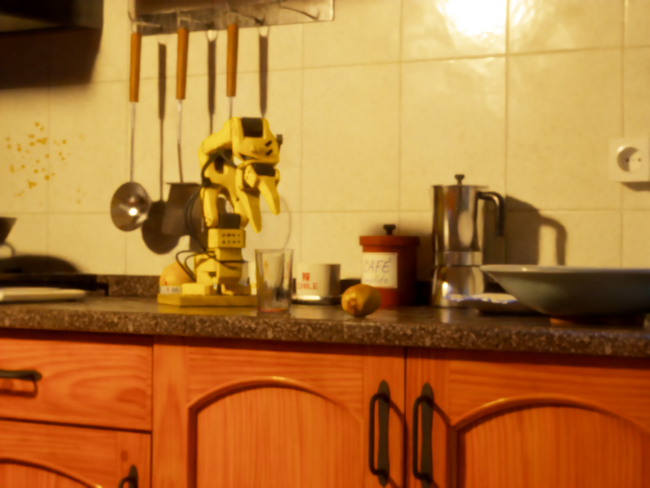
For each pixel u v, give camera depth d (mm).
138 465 2253
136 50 2918
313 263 2649
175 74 2966
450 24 2646
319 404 2096
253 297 2497
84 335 2318
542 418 1917
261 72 2858
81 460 2312
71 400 2324
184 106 2954
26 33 3138
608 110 2490
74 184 3101
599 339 1847
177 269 2820
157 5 2992
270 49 2847
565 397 1892
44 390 2353
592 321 1971
